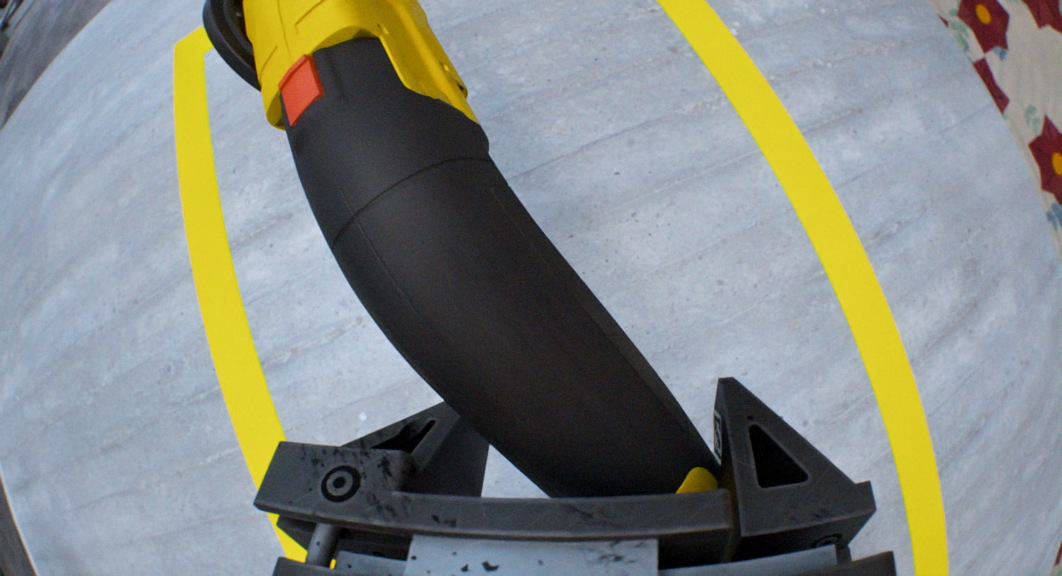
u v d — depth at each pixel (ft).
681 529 0.225
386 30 0.372
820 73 1.046
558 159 1.039
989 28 0.845
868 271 0.940
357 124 0.316
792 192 0.988
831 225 0.967
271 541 0.914
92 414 1.003
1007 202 0.934
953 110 1.004
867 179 0.982
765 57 1.062
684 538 0.229
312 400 0.973
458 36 1.125
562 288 0.348
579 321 0.345
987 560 0.720
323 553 0.261
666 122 1.040
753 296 0.952
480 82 1.091
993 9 0.768
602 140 1.041
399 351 0.345
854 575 0.173
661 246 0.986
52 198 1.179
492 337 0.314
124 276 1.074
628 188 1.015
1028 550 0.666
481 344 0.314
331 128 0.319
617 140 1.039
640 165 1.024
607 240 0.996
